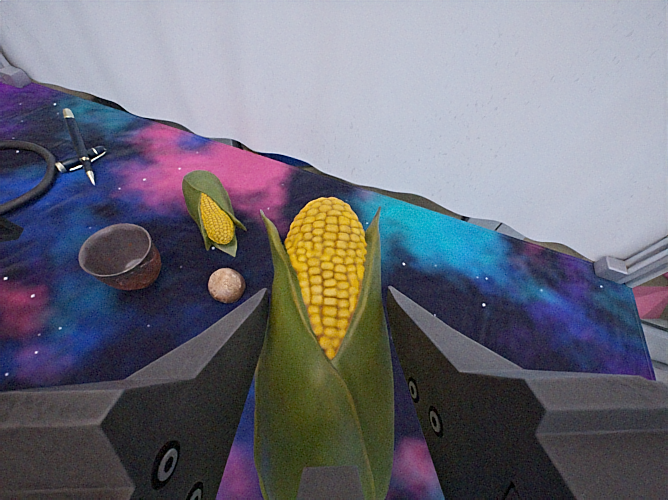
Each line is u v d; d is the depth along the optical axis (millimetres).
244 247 441
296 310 109
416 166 489
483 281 454
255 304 107
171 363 74
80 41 505
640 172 382
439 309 420
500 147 411
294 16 373
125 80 520
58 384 322
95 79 563
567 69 319
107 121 560
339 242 120
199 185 416
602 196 419
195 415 70
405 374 106
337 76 402
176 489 64
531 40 316
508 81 353
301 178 533
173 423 62
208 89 490
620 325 438
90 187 471
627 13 273
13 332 345
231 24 390
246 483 293
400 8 318
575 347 411
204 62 454
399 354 111
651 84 314
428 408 90
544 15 298
